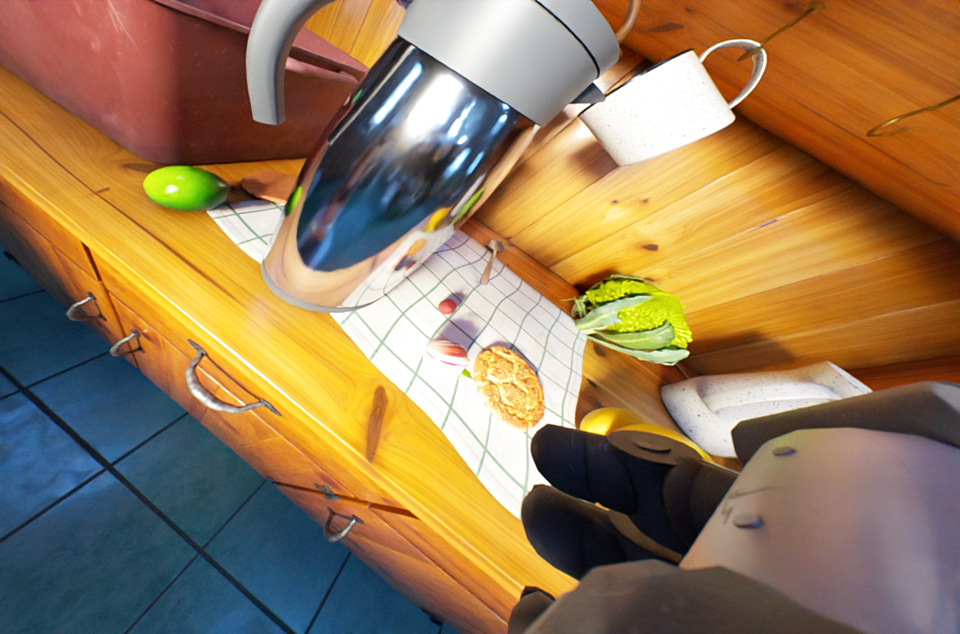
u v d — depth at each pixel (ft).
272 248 0.684
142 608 1.622
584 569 0.224
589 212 1.659
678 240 1.532
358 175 0.441
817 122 0.934
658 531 0.196
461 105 0.364
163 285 0.647
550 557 0.236
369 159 0.423
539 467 0.254
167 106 0.756
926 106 0.642
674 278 1.635
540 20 0.295
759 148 1.229
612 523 0.235
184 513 1.946
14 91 0.860
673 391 1.335
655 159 1.403
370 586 2.108
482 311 1.181
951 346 1.273
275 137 1.148
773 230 1.342
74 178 0.740
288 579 1.949
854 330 1.395
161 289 0.638
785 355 1.582
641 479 0.210
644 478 0.209
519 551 0.592
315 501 1.508
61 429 1.962
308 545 2.112
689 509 0.181
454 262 1.373
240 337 0.643
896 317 1.305
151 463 2.043
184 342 0.977
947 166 0.772
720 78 1.035
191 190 0.741
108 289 1.100
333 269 0.604
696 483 0.186
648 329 1.184
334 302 0.731
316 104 1.138
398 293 1.012
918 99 0.637
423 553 1.002
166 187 0.716
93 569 1.638
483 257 1.582
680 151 1.347
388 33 1.653
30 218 1.077
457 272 1.316
